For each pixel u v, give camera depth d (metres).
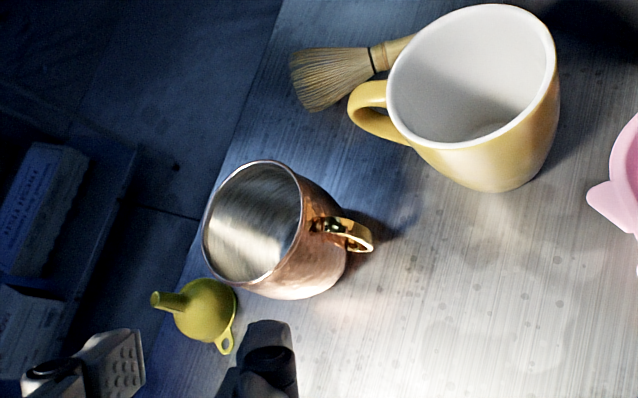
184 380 0.398
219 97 2.009
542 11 0.318
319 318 0.347
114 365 0.115
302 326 0.352
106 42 2.871
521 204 0.295
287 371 0.098
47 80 3.190
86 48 3.011
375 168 0.367
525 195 0.296
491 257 0.294
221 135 1.906
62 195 1.833
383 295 0.325
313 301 0.355
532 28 0.221
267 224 0.381
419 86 0.276
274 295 0.308
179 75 2.256
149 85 2.384
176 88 2.229
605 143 0.281
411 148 0.355
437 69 0.277
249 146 0.460
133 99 2.424
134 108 2.385
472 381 0.274
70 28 3.300
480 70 0.284
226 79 2.027
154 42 2.521
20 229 1.782
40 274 1.806
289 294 0.309
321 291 0.331
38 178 1.855
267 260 0.377
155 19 2.612
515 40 0.246
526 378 0.260
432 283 0.309
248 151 0.458
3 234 1.849
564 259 0.271
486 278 0.291
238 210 0.354
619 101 0.285
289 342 0.120
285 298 0.319
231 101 1.951
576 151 0.288
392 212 0.345
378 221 0.349
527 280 0.278
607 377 0.240
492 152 0.220
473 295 0.292
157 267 1.832
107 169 1.863
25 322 1.575
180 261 1.769
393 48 0.369
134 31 2.707
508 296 0.280
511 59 0.264
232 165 0.464
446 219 0.319
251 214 0.366
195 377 0.393
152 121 2.242
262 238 0.379
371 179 0.366
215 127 1.948
